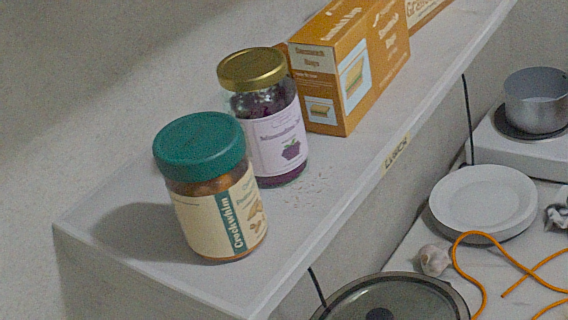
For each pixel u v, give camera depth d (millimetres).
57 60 629
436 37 946
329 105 731
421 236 1361
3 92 567
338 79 715
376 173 687
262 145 640
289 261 567
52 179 624
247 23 917
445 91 835
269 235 601
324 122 744
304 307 1095
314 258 589
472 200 1409
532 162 1470
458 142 1694
